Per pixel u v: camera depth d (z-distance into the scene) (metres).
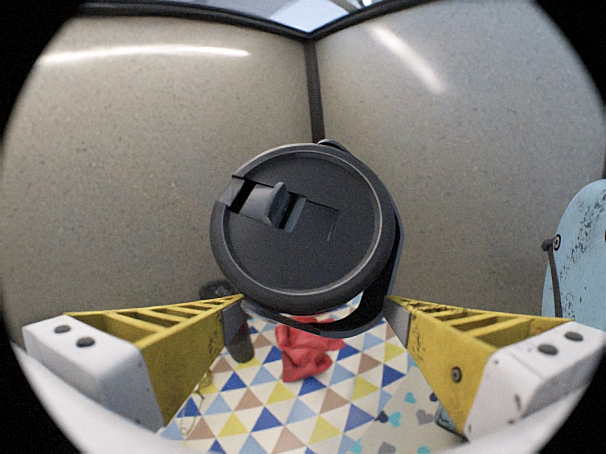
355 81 0.504
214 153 0.447
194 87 0.370
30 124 0.154
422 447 0.222
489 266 0.406
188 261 0.449
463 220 0.432
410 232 0.547
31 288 0.189
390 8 0.330
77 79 0.193
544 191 0.273
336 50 0.499
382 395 0.346
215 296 0.383
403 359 0.422
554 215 0.265
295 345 0.476
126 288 0.347
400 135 0.480
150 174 0.355
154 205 0.374
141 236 0.363
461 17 0.253
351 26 0.434
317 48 0.536
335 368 0.430
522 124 0.268
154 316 0.051
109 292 0.319
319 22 1.176
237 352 0.432
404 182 0.516
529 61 0.205
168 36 0.286
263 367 0.444
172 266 0.422
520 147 0.288
